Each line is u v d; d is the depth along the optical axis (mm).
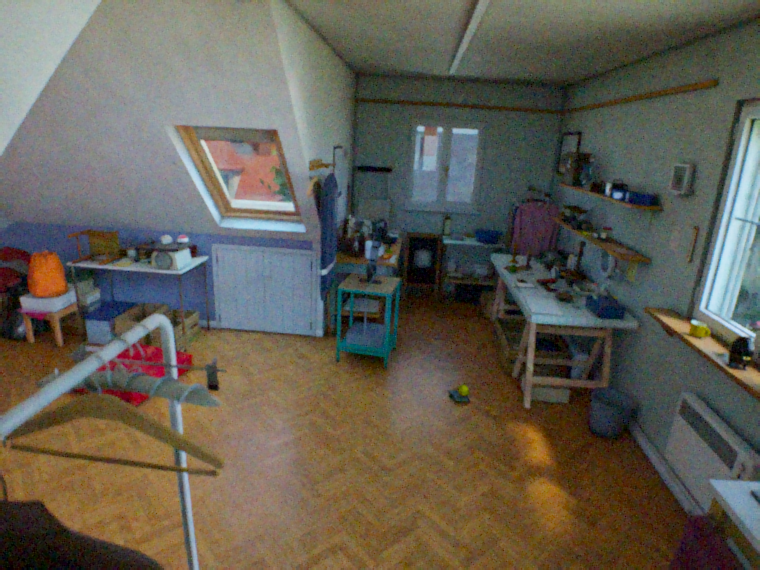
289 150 3166
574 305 3393
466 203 5651
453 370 3921
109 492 2360
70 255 4385
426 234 5524
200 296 4404
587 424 3233
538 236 5141
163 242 3791
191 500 2357
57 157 3429
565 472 2731
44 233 4339
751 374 1960
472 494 2524
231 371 3686
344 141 4864
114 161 3420
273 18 2318
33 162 3504
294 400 3338
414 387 3614
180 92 2792
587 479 2678
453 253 5830
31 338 3903
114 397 797
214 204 3951
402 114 5397
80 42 2517
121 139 3202
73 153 3374
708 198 2487
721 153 2391
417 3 2429
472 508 2423
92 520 2175
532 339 3408
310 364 3882
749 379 1913
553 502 2488
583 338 4186
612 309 3140
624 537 2264
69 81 2771
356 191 5697
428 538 2219
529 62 3898
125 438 2795
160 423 804
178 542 2100
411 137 5499
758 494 1289
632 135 3468
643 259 3070
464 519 2347
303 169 3326
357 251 4420
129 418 798
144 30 2428
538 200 5035
